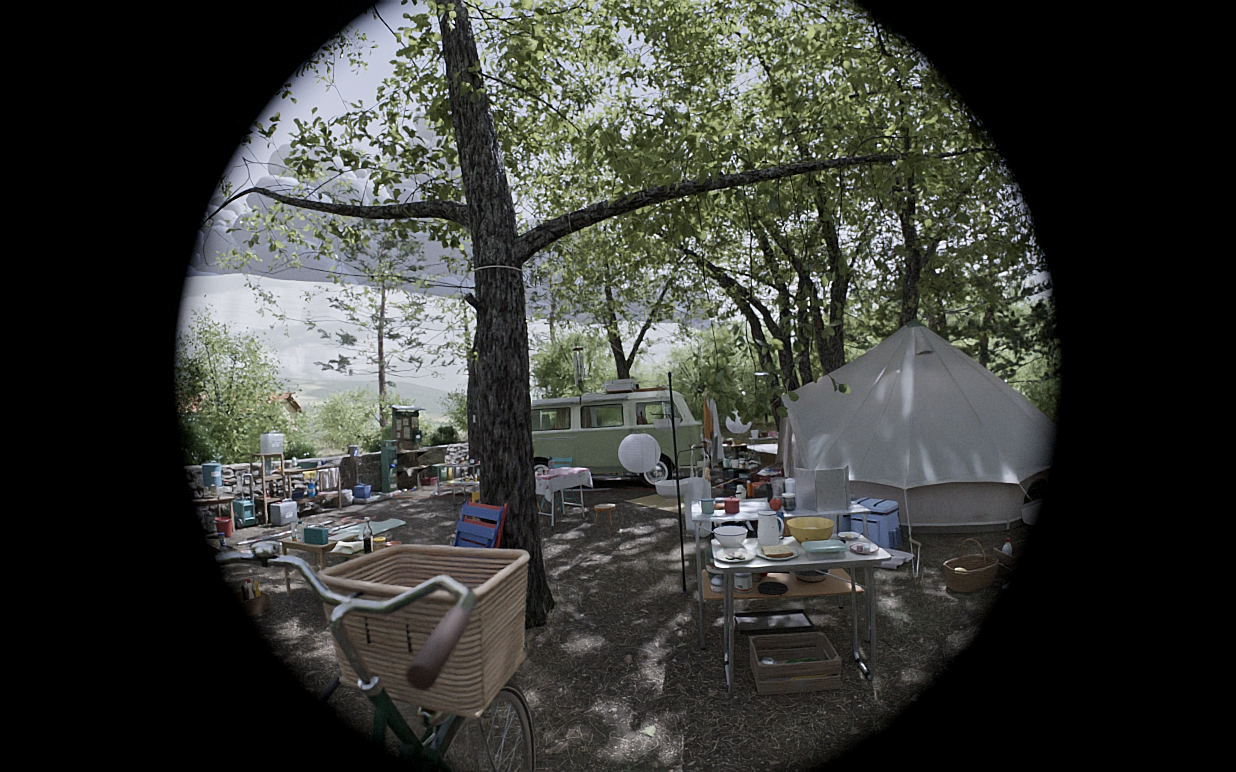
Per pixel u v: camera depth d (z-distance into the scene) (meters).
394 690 0.644
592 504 6.421
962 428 3.771
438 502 7.152
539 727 1.533
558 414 8.034
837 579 2.189
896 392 4.624
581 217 2.896
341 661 0.670
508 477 2.599
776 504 2.206
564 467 5.784
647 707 1.656
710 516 2.222
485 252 2.728
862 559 1.592
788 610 2.412
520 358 2.776
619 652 2.149
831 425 4.910
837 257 9.051
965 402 3.955
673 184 2.861
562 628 2.453
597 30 4.908
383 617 0.653
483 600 0.662
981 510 3.267
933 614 2.066
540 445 7.913
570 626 2.486
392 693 0.647
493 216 2.772
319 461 6.280
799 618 2.329
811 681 1.628
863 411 4.771
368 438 11.848
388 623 0.651
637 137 2.750
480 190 2.763
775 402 11.439
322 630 2.295
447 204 3.006
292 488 6.224
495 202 2.779
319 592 0.604
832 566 1.636
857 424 4.688
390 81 4.698
